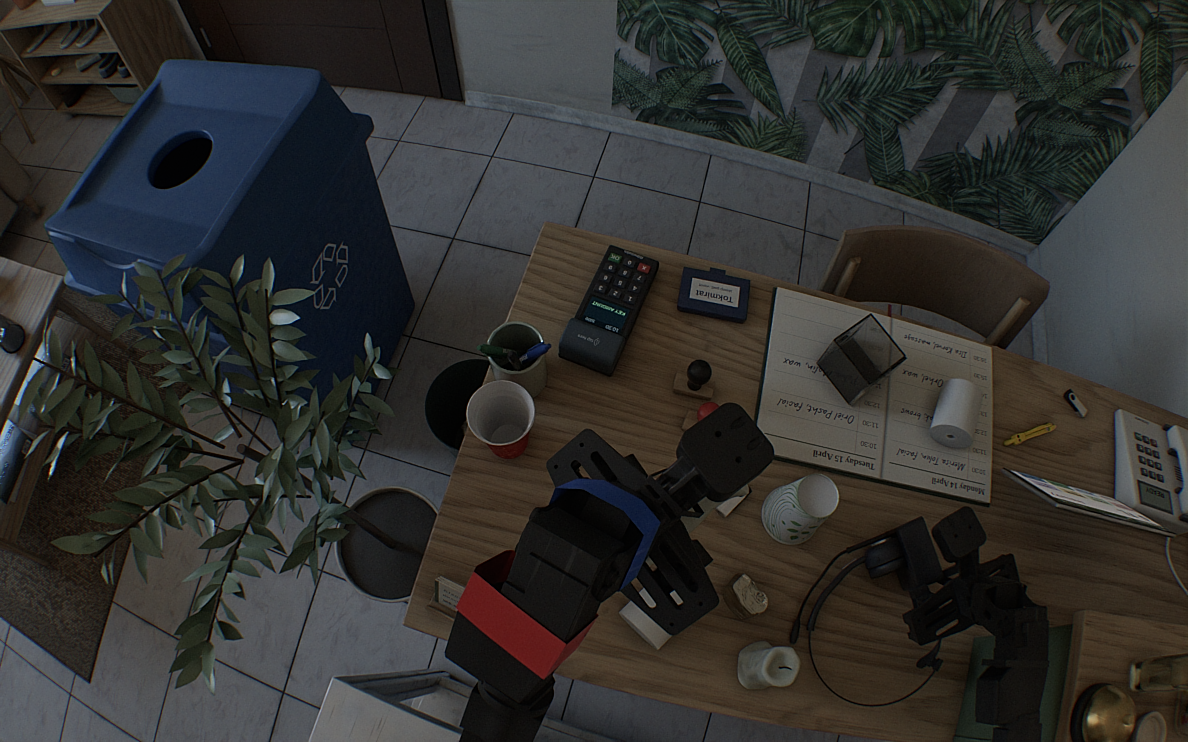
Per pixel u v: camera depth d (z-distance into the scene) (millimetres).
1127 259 1354
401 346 1748
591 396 895
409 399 1690
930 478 844
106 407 566
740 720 1396
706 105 1865
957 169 1746
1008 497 844
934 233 977
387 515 1348
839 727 727
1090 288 1529
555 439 872
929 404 887
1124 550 806
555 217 1915
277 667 1413
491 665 353
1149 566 793
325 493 824
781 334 924
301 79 1008
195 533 1531
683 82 1807
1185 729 475
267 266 631
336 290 1294
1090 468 860
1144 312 1255
